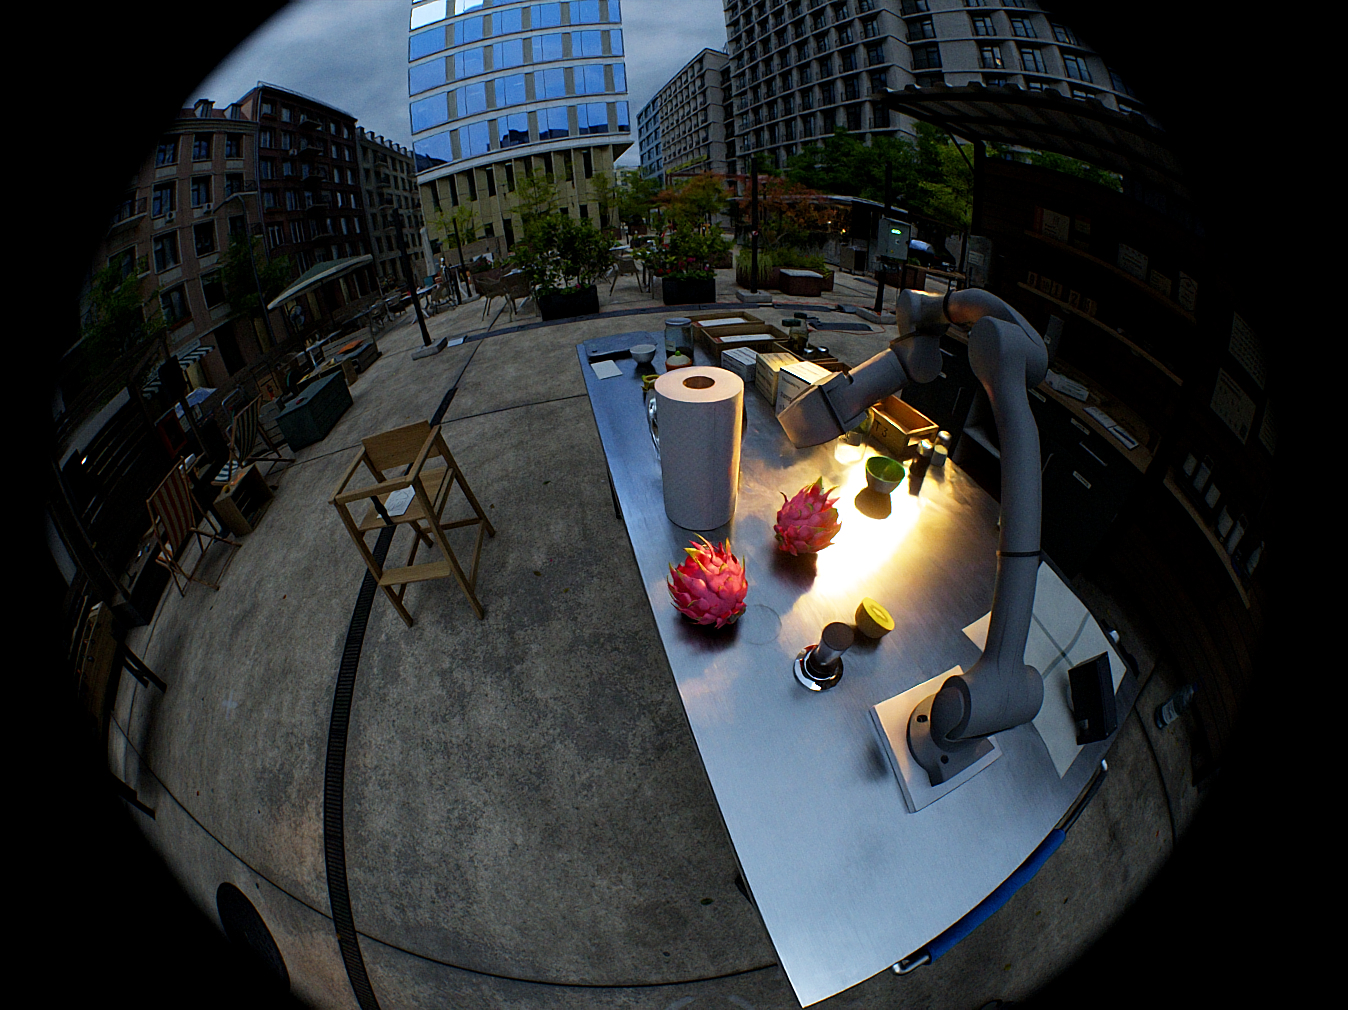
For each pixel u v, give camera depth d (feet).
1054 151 1.960
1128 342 2.274
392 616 5.022
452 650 4.623
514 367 12.703
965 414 5.331
